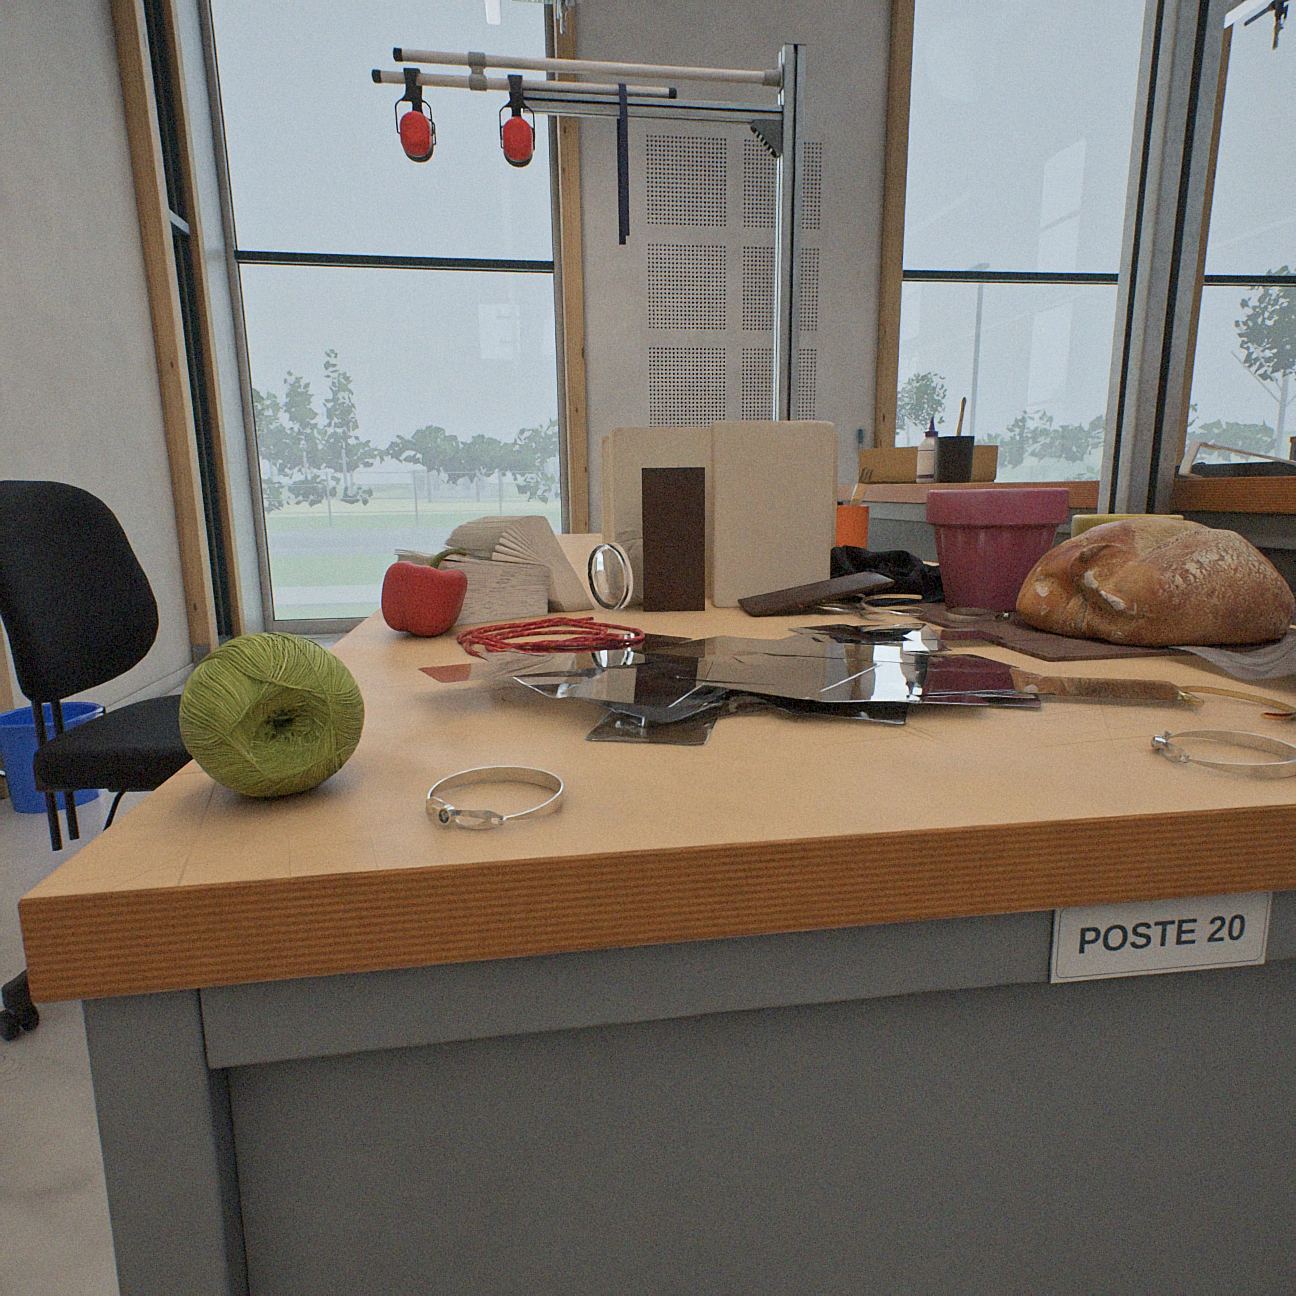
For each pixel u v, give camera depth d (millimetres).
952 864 348
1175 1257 440
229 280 5036
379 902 315
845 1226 406
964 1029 397
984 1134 409
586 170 5078
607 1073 373
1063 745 453
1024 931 371
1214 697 550
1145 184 1032
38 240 3055
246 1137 353
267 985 324
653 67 2279
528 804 377
